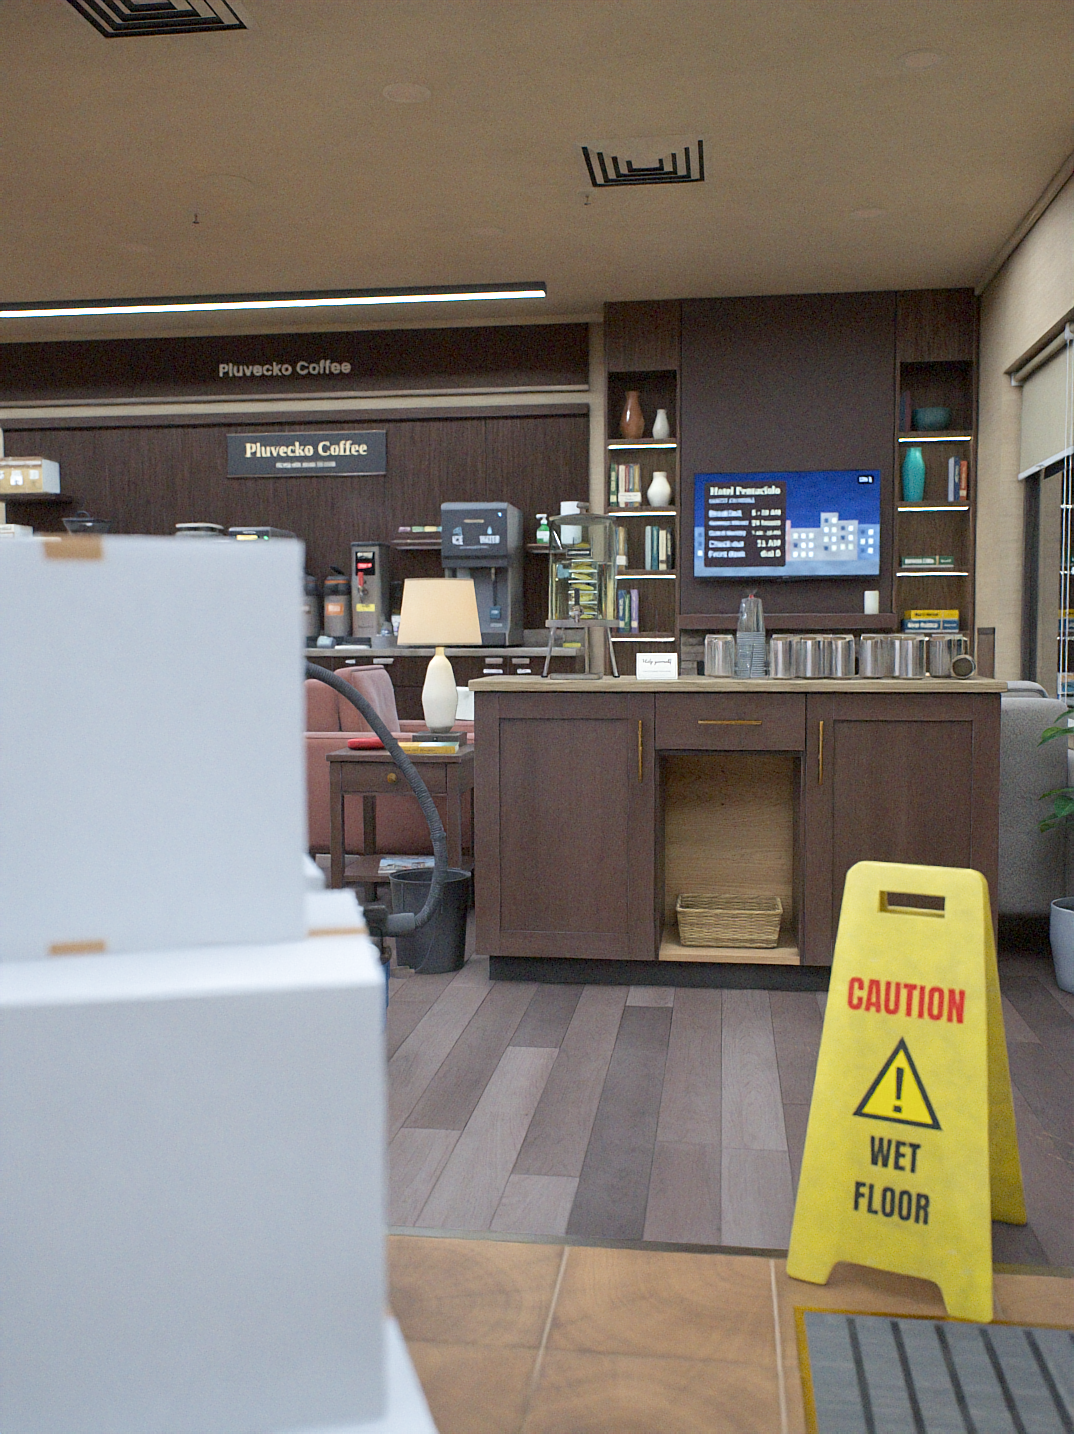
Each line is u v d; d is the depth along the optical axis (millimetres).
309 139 4691
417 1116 2645
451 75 4159
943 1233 1893
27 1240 833
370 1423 884
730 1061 2978
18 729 922
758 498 6846
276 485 7552
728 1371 1731
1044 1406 1647
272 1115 861
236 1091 855
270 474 7535
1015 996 3507
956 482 6815
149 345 7607
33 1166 832
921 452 7052
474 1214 2198
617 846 3561
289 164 4939
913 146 4783
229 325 7495
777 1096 2753
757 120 4532
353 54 4008
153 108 4415
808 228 5740
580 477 7306
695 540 6904
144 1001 839
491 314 7253
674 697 3507
